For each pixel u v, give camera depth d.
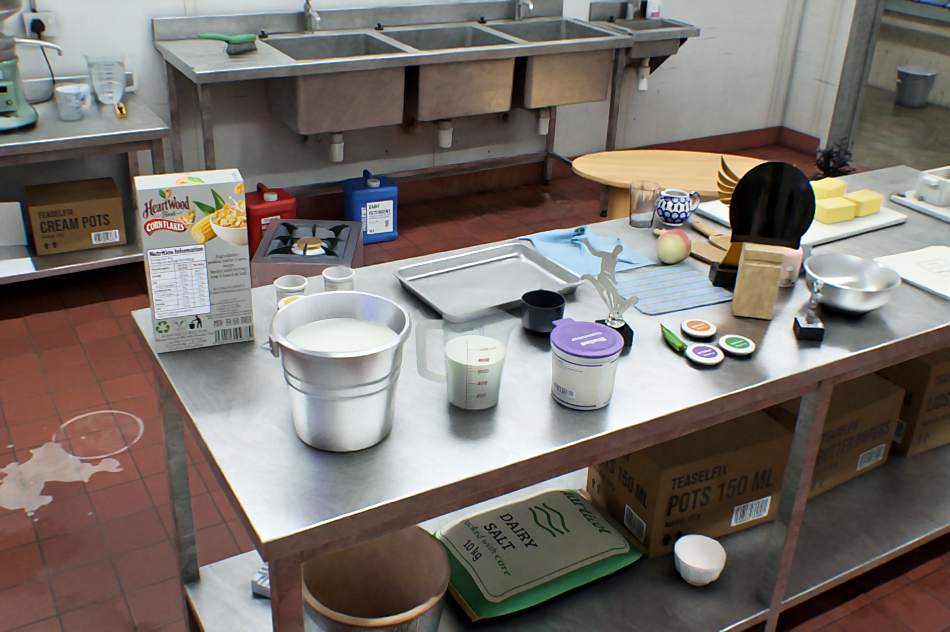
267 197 4.245
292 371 1.500
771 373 1.843
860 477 2.701
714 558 2.317
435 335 1.924
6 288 3.985
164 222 1.711
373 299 1.623
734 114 6.038
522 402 1.713
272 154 4.586
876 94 7.715
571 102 4.639
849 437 2.586
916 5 7.461
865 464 2.700
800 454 2.045
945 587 2.612
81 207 3.793
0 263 3.718
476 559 2.189
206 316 1.817
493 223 4.865
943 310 2.126
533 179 5.423
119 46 4.046
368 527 1.448
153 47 4.116
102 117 3.750
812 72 6.008
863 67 5.835
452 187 5.167
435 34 4.607
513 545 2.217
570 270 2.160
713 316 2.052
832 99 5.918
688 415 1.735
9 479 2.860
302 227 4.173
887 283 2.105
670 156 4.535
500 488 1.609
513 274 2.198
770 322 2.037
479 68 4.298
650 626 2.160
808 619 2.483
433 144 5.015
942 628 2.474
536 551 2.216
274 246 3.973
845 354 1.924
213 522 2.725
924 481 2.696
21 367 3.431
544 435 1.623
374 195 4.462
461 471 1.523
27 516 2.715
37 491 2.816
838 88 5.865
